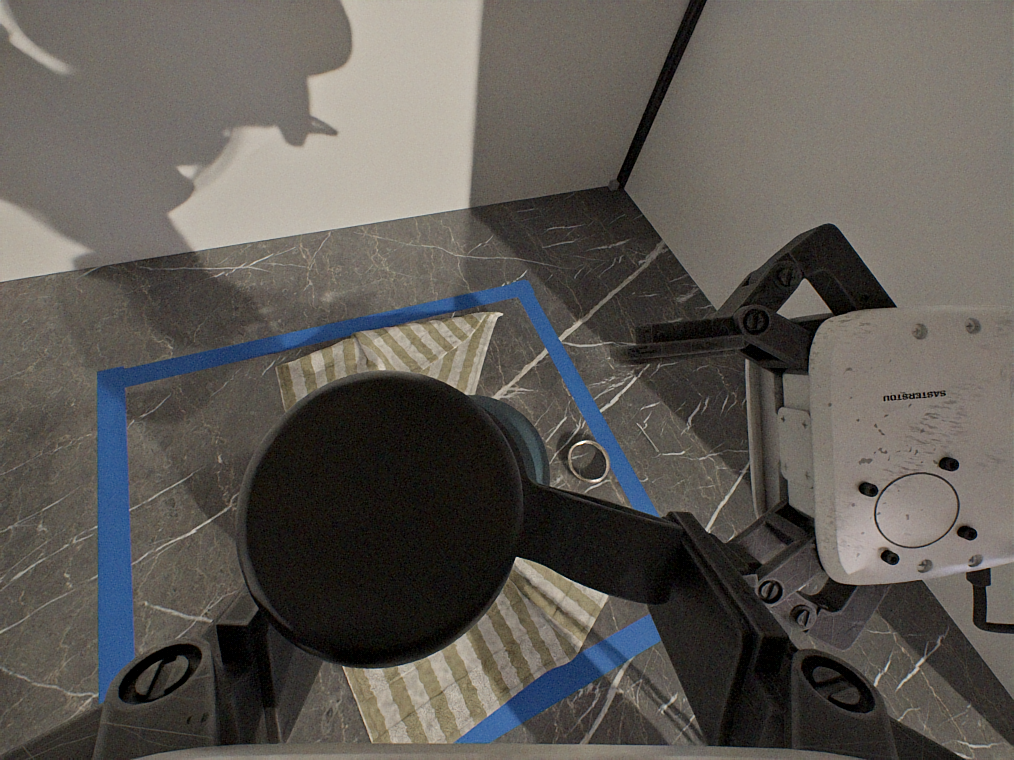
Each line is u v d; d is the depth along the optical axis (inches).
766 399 7.09
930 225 20.50
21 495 20.33
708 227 32.40
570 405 27.58
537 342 29.62
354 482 2.41
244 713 2.58
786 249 6.04
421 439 2.45
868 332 5.37
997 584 22.18
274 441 2.46
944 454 5.36
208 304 26.96
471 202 34.85
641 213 38.56
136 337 25.13
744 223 29.53
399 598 2.30
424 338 27.83
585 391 28.27
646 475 26.02
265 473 2.43
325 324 27.61
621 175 38.85
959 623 24.36
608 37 27.63
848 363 5.40
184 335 25.67
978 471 5.37
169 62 20.11
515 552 2.40
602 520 3.41
